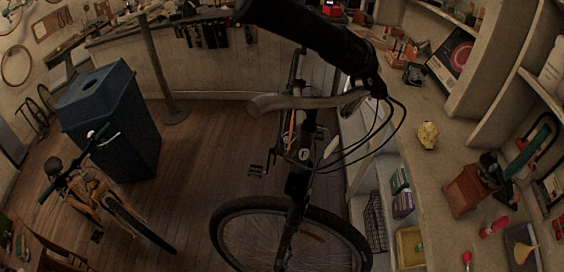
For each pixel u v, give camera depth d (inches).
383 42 44.83
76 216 39.96
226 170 57.67
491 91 22.92
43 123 65.22
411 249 23.61
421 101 29.98
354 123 66.76
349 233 23.09
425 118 26.96
